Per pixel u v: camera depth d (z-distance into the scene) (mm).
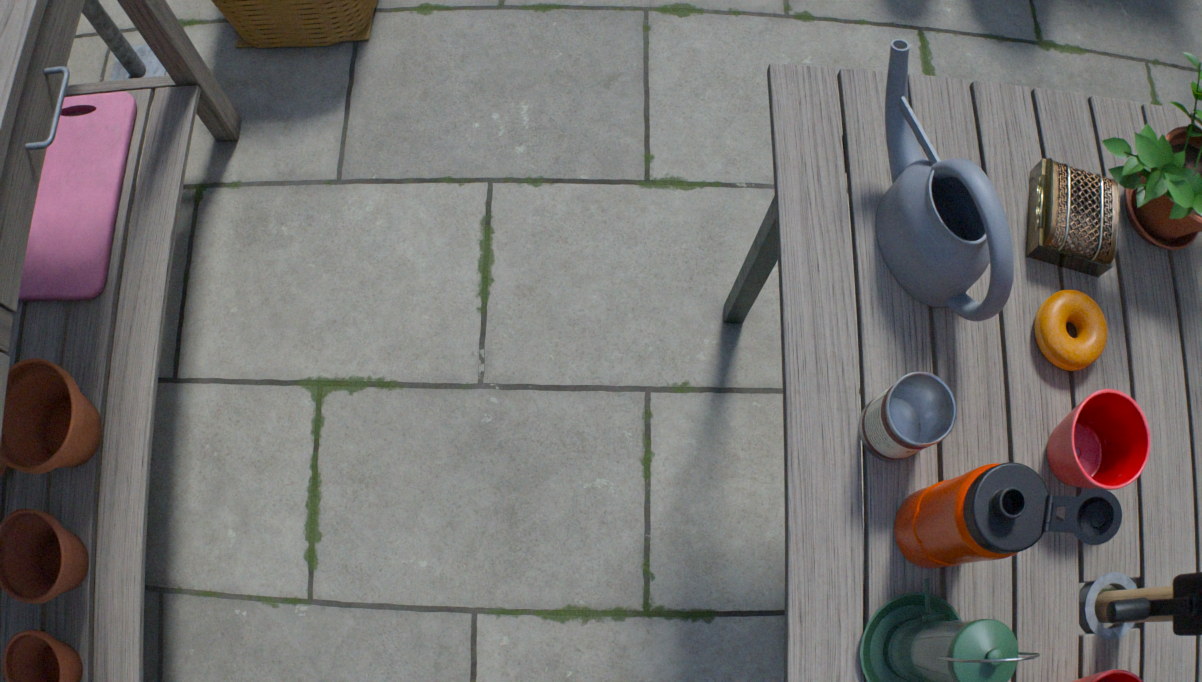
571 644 1727
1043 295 1107
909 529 987
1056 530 808
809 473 1057
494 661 1718
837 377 1082
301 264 1880
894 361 1087
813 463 1060
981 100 1165
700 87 1976
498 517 1777
